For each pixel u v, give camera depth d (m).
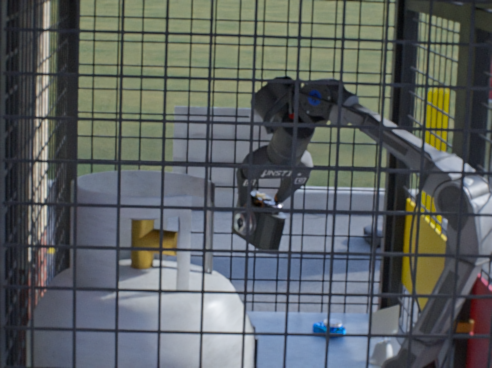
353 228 7.151
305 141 1.976
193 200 7.486
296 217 7.388
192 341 1.601
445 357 1.957
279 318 2.682
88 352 1.585
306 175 2.092
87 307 1.607
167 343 1.587
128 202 1.595
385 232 2.712
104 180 1.757
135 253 1.692
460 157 2.075
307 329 2.611
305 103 1.944
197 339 1.605
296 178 2.105
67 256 2.682
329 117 1.934
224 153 2.702
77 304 1.616
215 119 2.687
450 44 1.455
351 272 6.167
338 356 2.442
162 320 1.594
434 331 1.878
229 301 1.673
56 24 2.307
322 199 7.529
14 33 1.665
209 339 1.615
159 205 1.472
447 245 2.171
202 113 2.683
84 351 1.588
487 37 2.000
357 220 7.368
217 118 2.687
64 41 2.512
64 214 2.627
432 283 2.385
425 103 1.463
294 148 1.464
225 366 1.630
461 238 1.819
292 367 2.368
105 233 1.612
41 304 1.680
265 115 1.984
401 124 2.637
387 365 1.912
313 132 1.982
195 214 7.364
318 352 2.462
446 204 1.822
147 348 1.579
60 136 2.634
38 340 1.641
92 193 1.614
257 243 2.163
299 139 1.970
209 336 1.617
